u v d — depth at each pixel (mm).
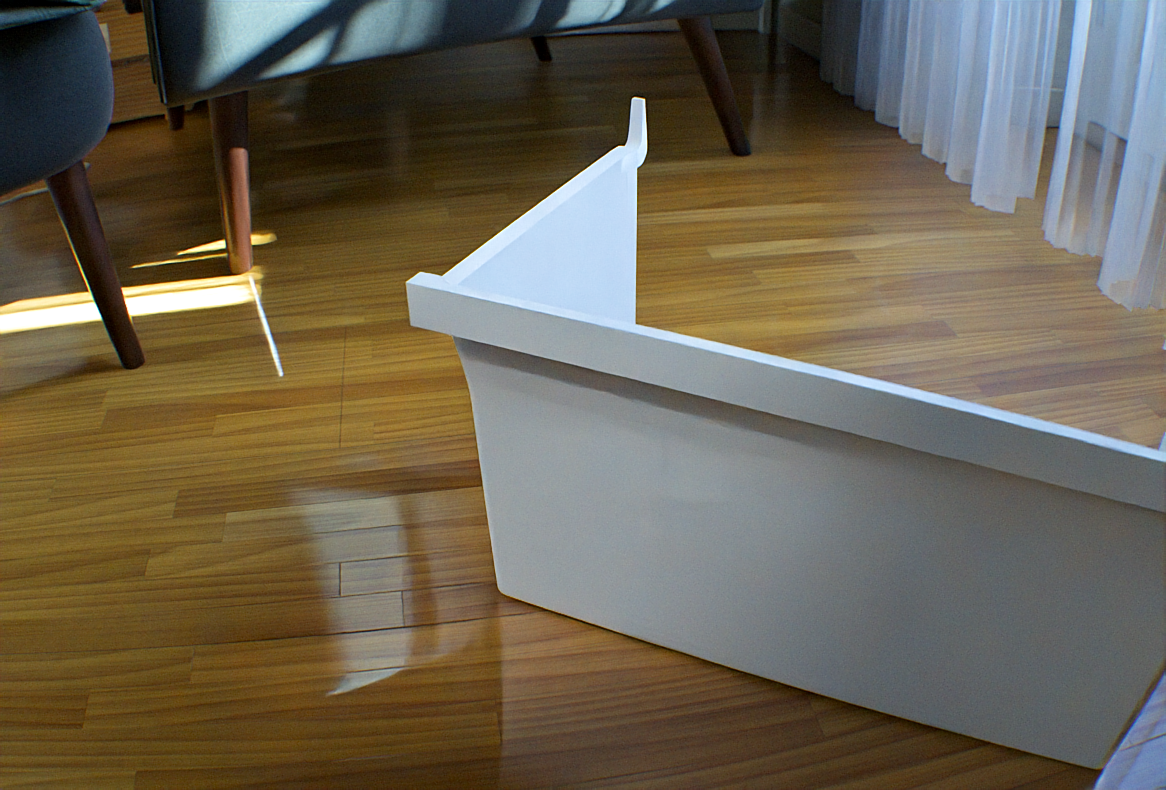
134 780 504
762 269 1036
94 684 564
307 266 1065
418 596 641
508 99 1582
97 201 1284
